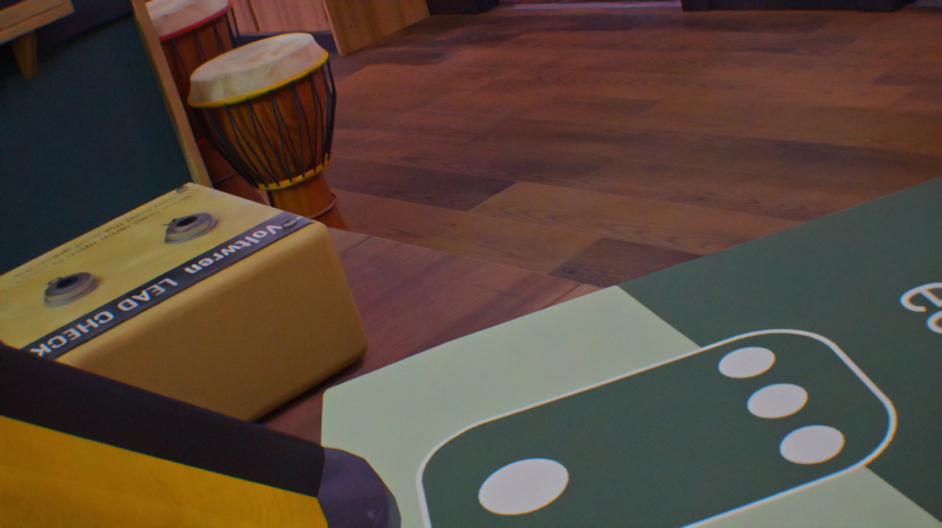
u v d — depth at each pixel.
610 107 2.946
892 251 0.181
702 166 2.437
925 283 0.169
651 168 2.506
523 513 0.148
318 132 2.228
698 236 2.146
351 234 0.446
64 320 0.314
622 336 0.182
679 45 3.270
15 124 1.942
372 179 2.960
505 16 4.185
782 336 0.168
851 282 0.176
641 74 3.123
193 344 0.310
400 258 0.411
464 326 0.350
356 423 0.181
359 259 0.421
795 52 2.939
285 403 0.332
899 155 2.210
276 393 0.327
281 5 4.495
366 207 2.787
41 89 1.962
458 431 0.170
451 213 2.597
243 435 0.055
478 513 0.151
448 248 2.425
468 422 0.172
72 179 2.020
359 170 3.055
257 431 0.056
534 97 3.201
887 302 0.168
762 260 0.190
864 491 0.132
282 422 0.328
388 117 3.426
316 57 2.176
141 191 2.104
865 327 0.163
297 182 2.234
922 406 0.143
